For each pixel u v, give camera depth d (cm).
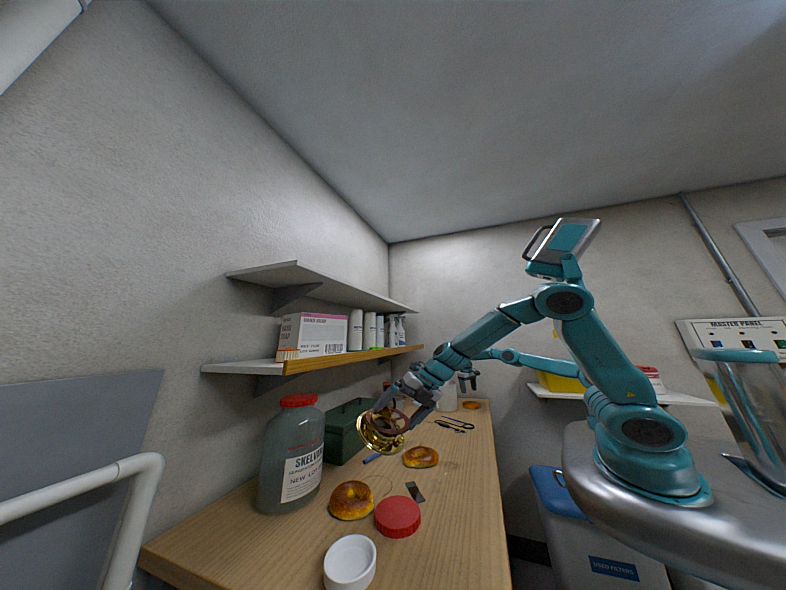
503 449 121.6
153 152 50.5
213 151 63.3
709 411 101.3
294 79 70.5
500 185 122.0
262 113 80.8
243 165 71.6
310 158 101.2
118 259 42.8
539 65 68.3
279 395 70.8
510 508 113.0
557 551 80.2
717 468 45.7
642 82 73.5
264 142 81.3
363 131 88.7
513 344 136.3
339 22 58.1
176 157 54.5
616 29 60.6
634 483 39.5
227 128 68.4
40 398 32.6
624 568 73.1
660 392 97.2
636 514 36.4
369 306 120.8
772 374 42.1
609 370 40.1
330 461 65.2
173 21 57.3
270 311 71.8
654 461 38.0
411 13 56.8
